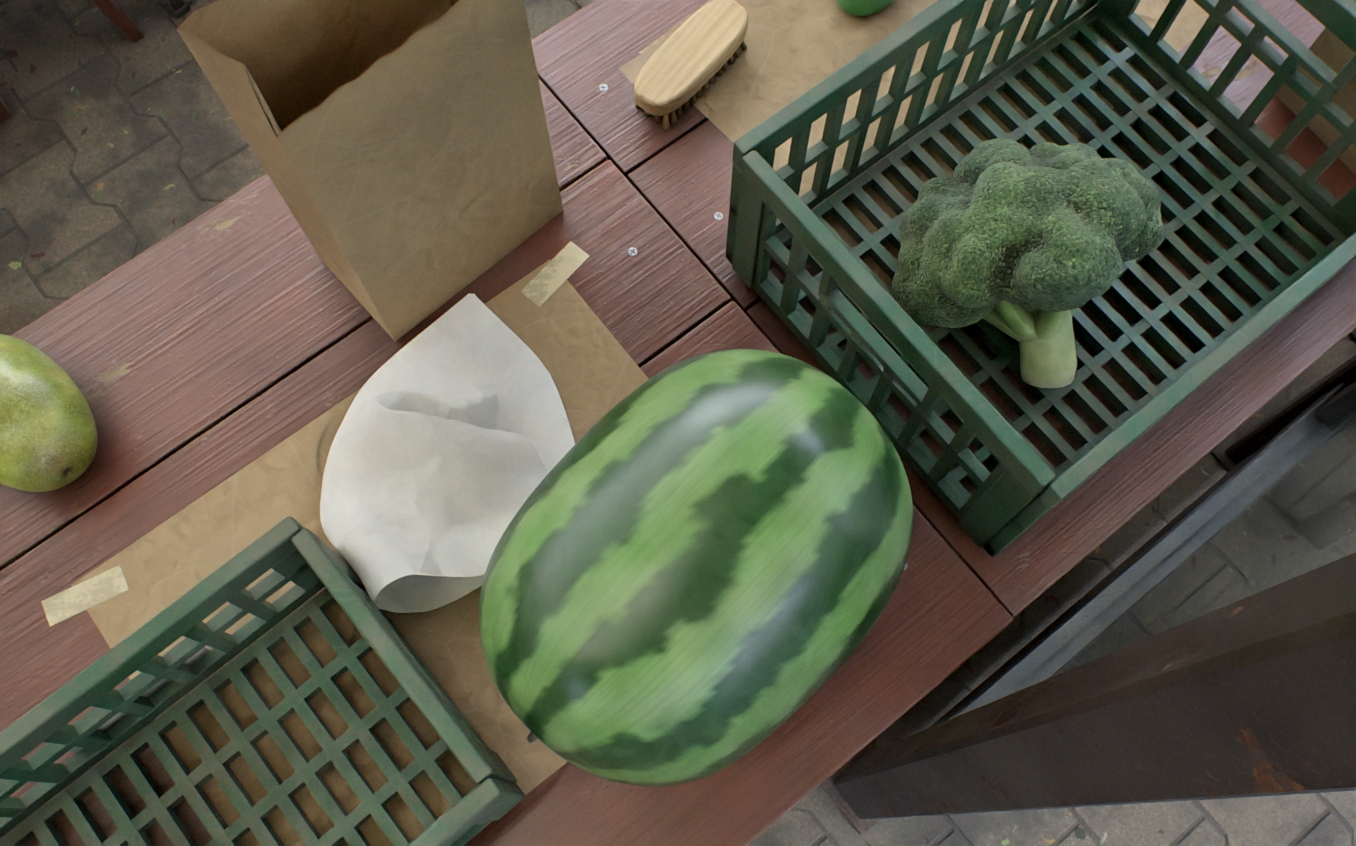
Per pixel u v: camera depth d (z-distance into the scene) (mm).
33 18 2027
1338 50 908
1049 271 751
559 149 917
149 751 773
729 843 756
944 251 789
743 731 647
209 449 839
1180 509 1758
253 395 853
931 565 814
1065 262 748
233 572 689
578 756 652
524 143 787
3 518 822
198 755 772
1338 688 398
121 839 744
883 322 741
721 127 970
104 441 840
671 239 893
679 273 884
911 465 866
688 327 870
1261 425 1668
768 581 622
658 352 867
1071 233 747
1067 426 883
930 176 950
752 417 642
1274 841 1610
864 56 791
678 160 960
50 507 825
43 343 864
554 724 640
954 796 1013
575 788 766
